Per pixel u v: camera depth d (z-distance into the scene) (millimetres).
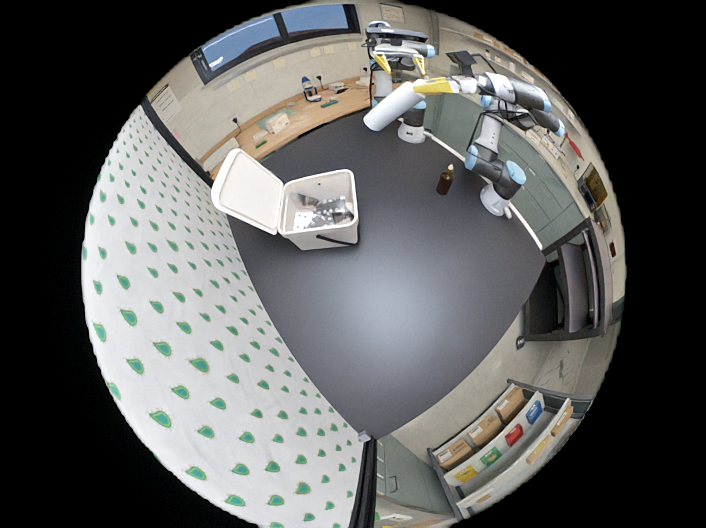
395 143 665
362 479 194
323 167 657
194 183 448
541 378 890
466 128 1144
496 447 478
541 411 437
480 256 504
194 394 127
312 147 706
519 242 497
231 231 629
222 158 878
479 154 389
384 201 585
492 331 438
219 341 255
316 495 105
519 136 697
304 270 550
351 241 514
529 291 446
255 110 905
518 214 529
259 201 385
